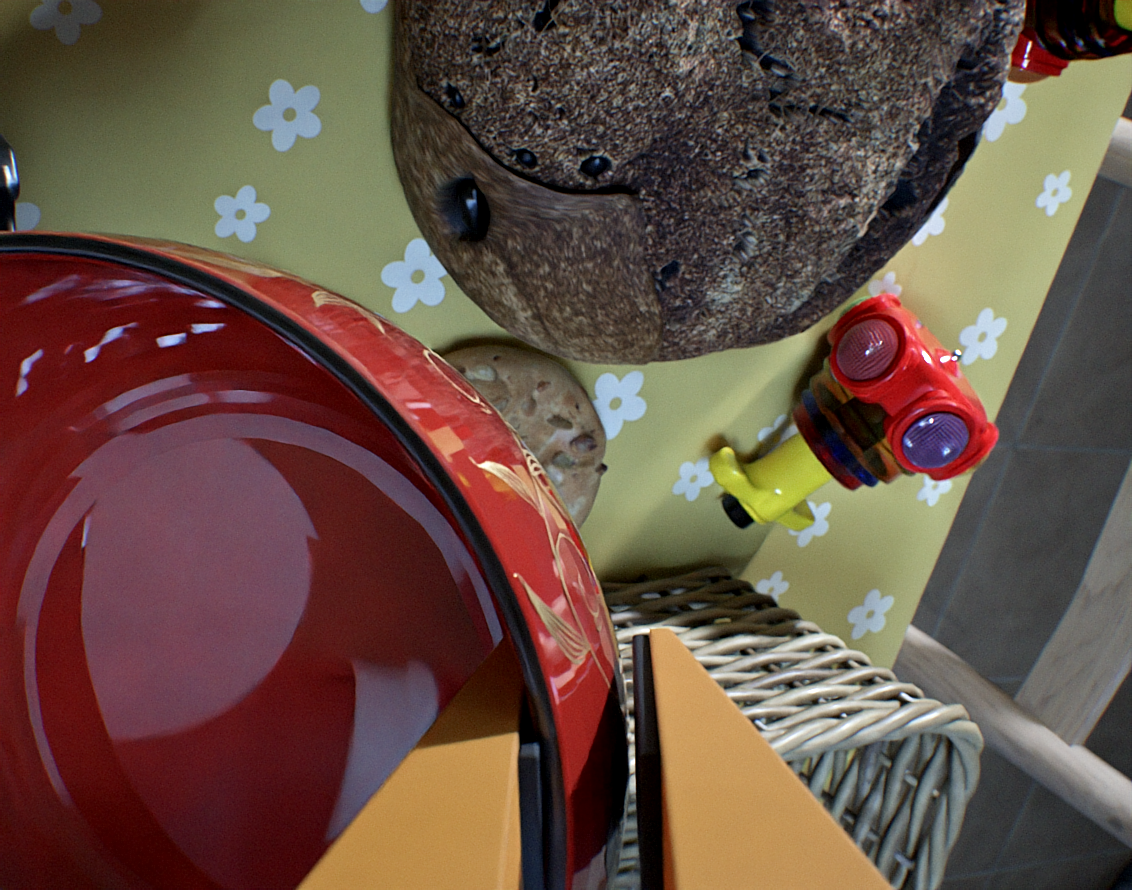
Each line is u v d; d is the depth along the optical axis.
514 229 0.452
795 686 0.554
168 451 0.233
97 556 0.238
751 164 0.452
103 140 0.449
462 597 0.221
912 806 0.592
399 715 0.226
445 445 0.170
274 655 0.231
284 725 0.231
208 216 0.474
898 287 0.630
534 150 0.435
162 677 0.237
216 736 0.235
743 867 0.136
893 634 0.727
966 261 0.642
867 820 0.608
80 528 0.238
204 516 0.232
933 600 1.999
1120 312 1.928
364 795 0.229
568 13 0.415
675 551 0.634
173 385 0.229
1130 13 0.528
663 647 0.186
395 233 0.508
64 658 0.241
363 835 0.144
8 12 0.421
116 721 0.240
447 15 0.429
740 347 0.505
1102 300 1.901
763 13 0.435
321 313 0.177
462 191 0.452
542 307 0.473
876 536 0.691
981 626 2.073
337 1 0.465
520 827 0.164
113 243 0.176
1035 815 2.349
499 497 0.173
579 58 0.418
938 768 0.581
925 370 0.573
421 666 0.224
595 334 0.483
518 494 0.178
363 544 0.225
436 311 0.529
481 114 0.436
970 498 1.945
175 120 0.457
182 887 0.239
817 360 0.626
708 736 0.162
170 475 0.233
